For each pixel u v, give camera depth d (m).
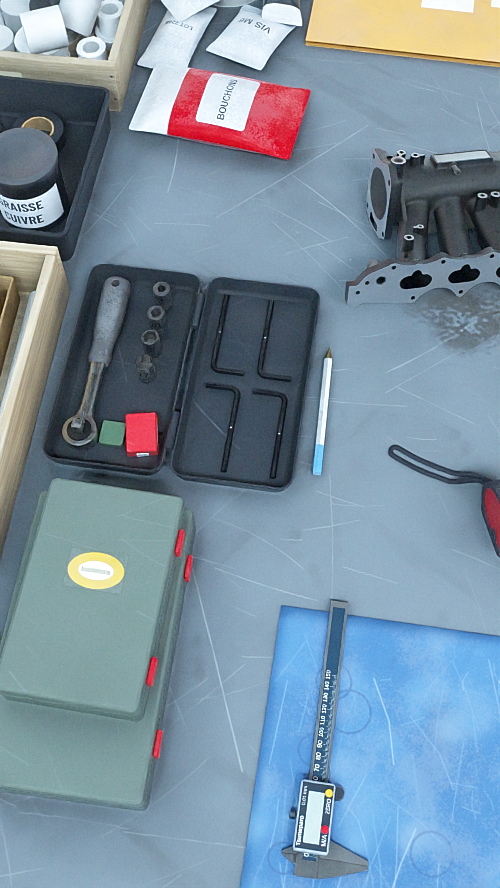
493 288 1.086
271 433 1.005
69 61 1.147
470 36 1.245
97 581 0.853
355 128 1.190
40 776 0.821
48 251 1.015
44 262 1.010
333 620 0.917
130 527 0.875
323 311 1.075
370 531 0.962
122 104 1.201
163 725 0.882
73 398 1.027
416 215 1.060
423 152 1.172
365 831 0.840
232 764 0.867
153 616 0.839
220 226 1.127
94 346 1.031
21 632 0.834
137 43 1.238
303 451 1.000
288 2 1.242
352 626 0.919
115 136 1.188
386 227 1.076
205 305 1.056
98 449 1.000
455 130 1.187
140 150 1.178
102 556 0.863
